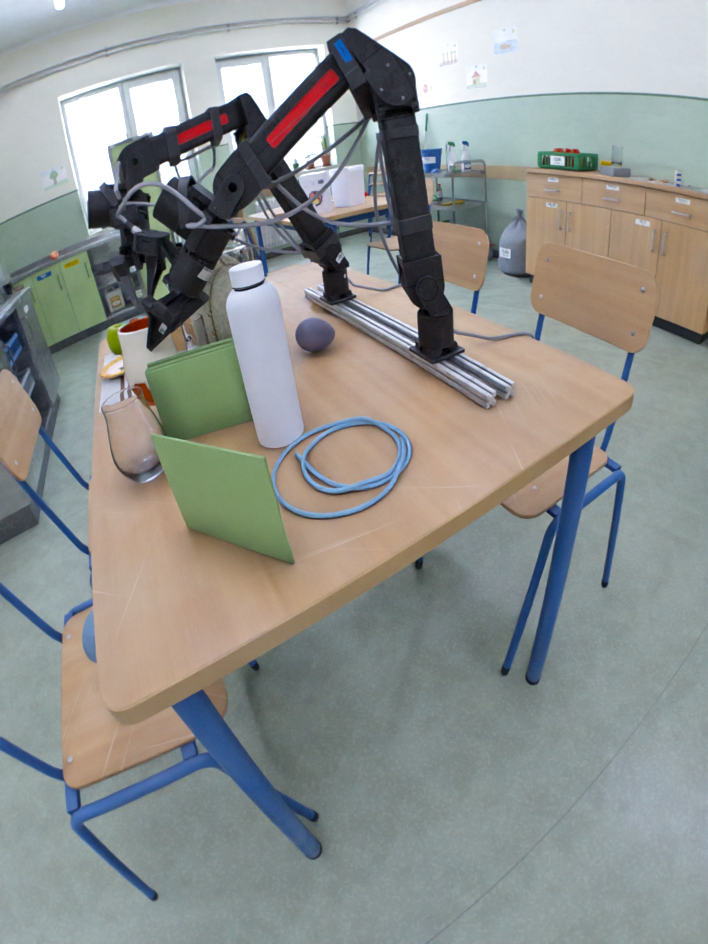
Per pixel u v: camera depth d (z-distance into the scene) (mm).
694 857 653
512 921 663
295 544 462
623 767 855
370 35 4392
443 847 803
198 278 592
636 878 664
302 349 862
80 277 3892
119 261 642
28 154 3391
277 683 1156
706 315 2293
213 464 408
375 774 946
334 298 989
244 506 422
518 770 906
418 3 3593
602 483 935
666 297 2490
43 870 723
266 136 505
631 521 1435
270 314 517
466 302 3276
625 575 1271
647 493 1525
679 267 2330
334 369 772
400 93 487
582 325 1000
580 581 1286
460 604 1292
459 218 4513
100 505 553
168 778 559
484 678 1101
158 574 446
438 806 873
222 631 385
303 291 1188
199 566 450
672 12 1846
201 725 442
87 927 640
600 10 2258
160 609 409
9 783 890
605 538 1398
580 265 972
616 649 1092
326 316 996
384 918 702
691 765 810
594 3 2262
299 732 1043
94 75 3429
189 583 433
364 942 667
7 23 2210
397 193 570
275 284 1298
